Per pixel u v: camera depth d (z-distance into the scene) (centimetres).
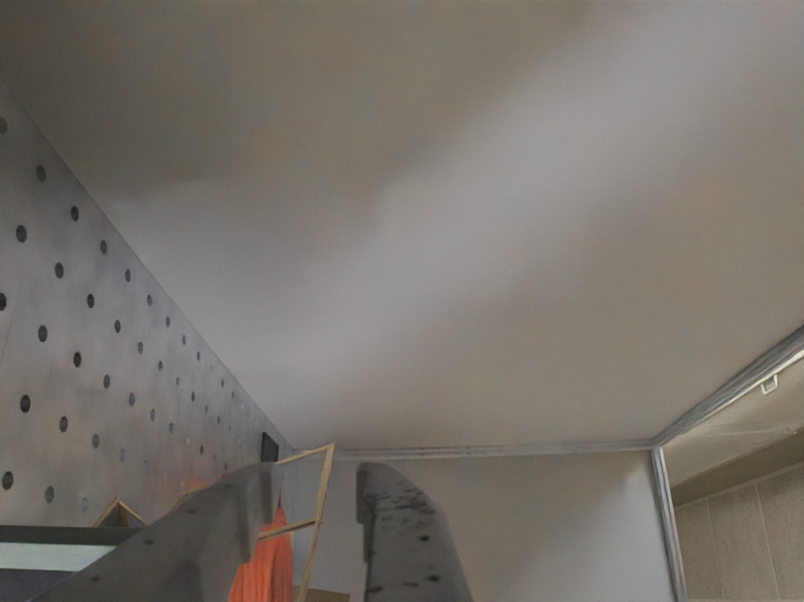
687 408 110.0
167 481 63.5
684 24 35.2
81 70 37.4
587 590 118.9
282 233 55.2
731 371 92.2
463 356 83.5
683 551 387.0
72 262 46.5
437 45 36.7
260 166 46.7
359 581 121.0
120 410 53.8
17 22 33.8
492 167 47.4
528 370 89.1
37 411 41.2
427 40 36.4
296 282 63.6
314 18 34.8
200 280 62.8
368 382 92.3
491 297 67.6
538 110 41.9
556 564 121.4
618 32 35.8
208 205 51.1
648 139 44.6
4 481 38.1
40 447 41.4
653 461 129.6
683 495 346.7
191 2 33.4
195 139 43.7
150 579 7.7
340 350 80.7
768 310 72.2
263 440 103.9
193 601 8.4
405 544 8.7
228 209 51.7
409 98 40.7
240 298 66.6
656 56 37.5
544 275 63.3
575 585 119.4
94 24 34.3
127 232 54.4
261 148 44.9
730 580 324.3
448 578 7.9
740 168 47.6
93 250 49.9
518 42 36.6
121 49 36.1
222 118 41.9
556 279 64.1
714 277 64.3
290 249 57.8
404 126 43.1
